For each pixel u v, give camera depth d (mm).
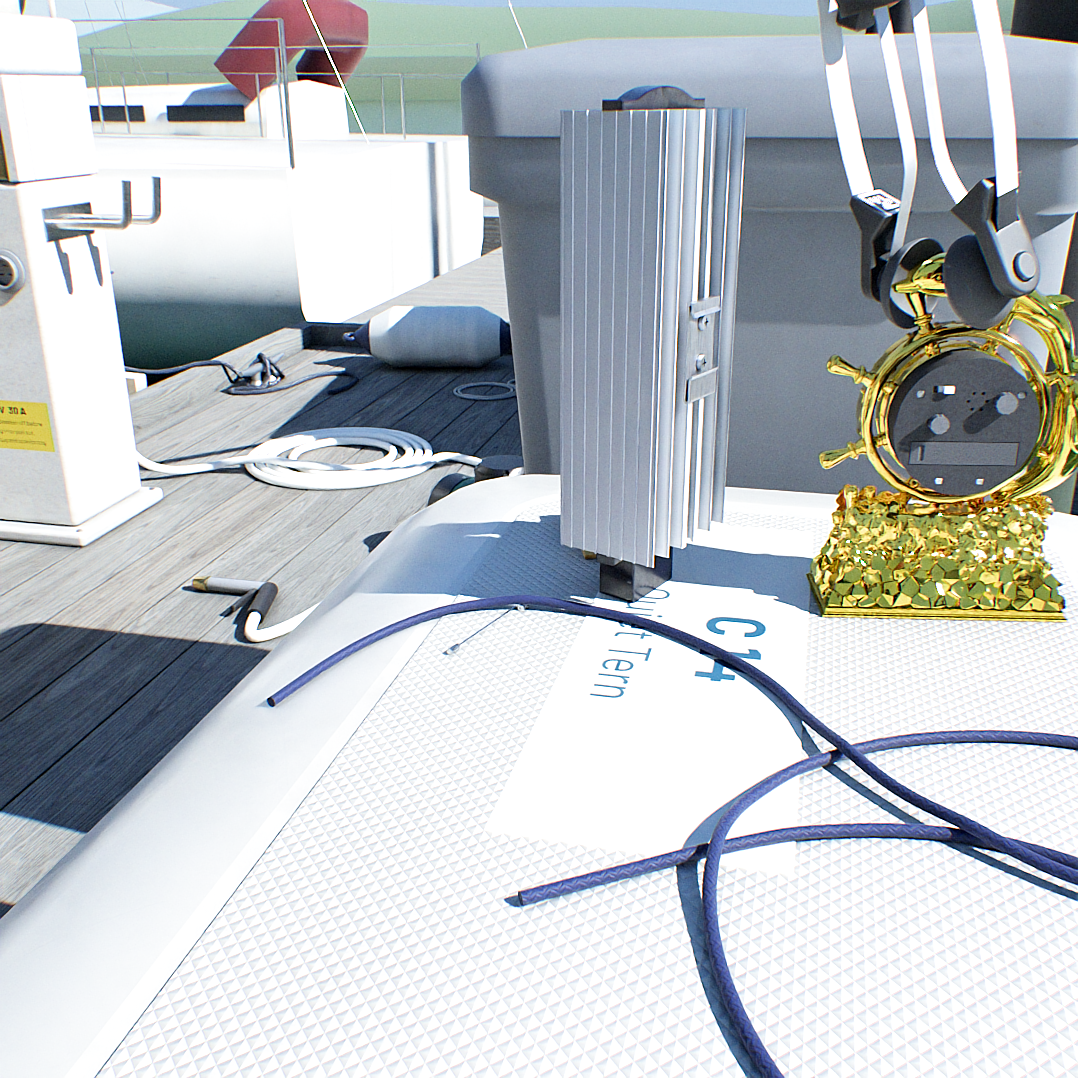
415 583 573
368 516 2427
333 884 349
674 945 323
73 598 2042
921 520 518
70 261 2196
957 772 404
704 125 470
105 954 327
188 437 2992
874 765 394
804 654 487
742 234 853
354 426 3081
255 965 317
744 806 375
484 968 315
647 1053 287
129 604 2016
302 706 460
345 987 309
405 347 3632
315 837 371
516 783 398
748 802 378
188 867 362
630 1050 288
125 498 2454
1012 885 346
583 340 488
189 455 2843
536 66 837
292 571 2151
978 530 518
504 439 2958
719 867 355
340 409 3247
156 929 334
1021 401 485
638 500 497
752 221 848
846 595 522
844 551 522
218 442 2948
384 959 318
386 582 581
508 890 346
